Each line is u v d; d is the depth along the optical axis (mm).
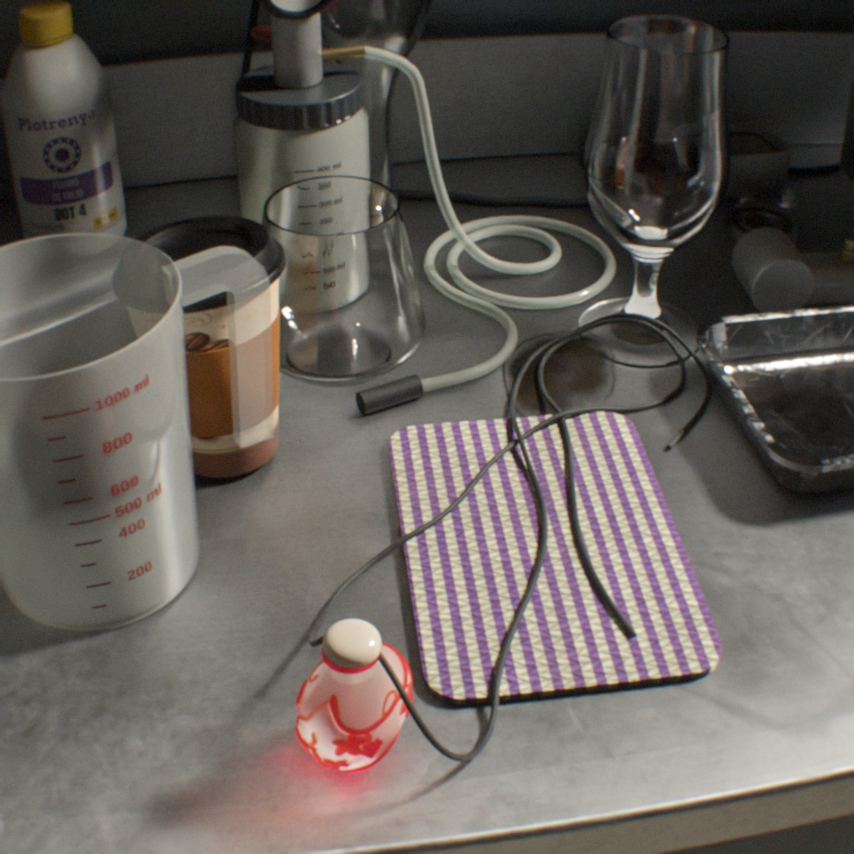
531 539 576
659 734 486
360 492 611
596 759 476
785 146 878
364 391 659
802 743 479
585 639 523
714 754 476
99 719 490
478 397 676
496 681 500
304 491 612
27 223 797
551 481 610
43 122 743
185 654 522
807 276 728
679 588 548
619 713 496
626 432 642
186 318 550
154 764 472
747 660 518
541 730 489
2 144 855
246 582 559
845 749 475
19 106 740
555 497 600
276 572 564
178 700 500
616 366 701
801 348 701
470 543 574
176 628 534
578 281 779
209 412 586
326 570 566
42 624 534
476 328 733
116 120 861
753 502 603
